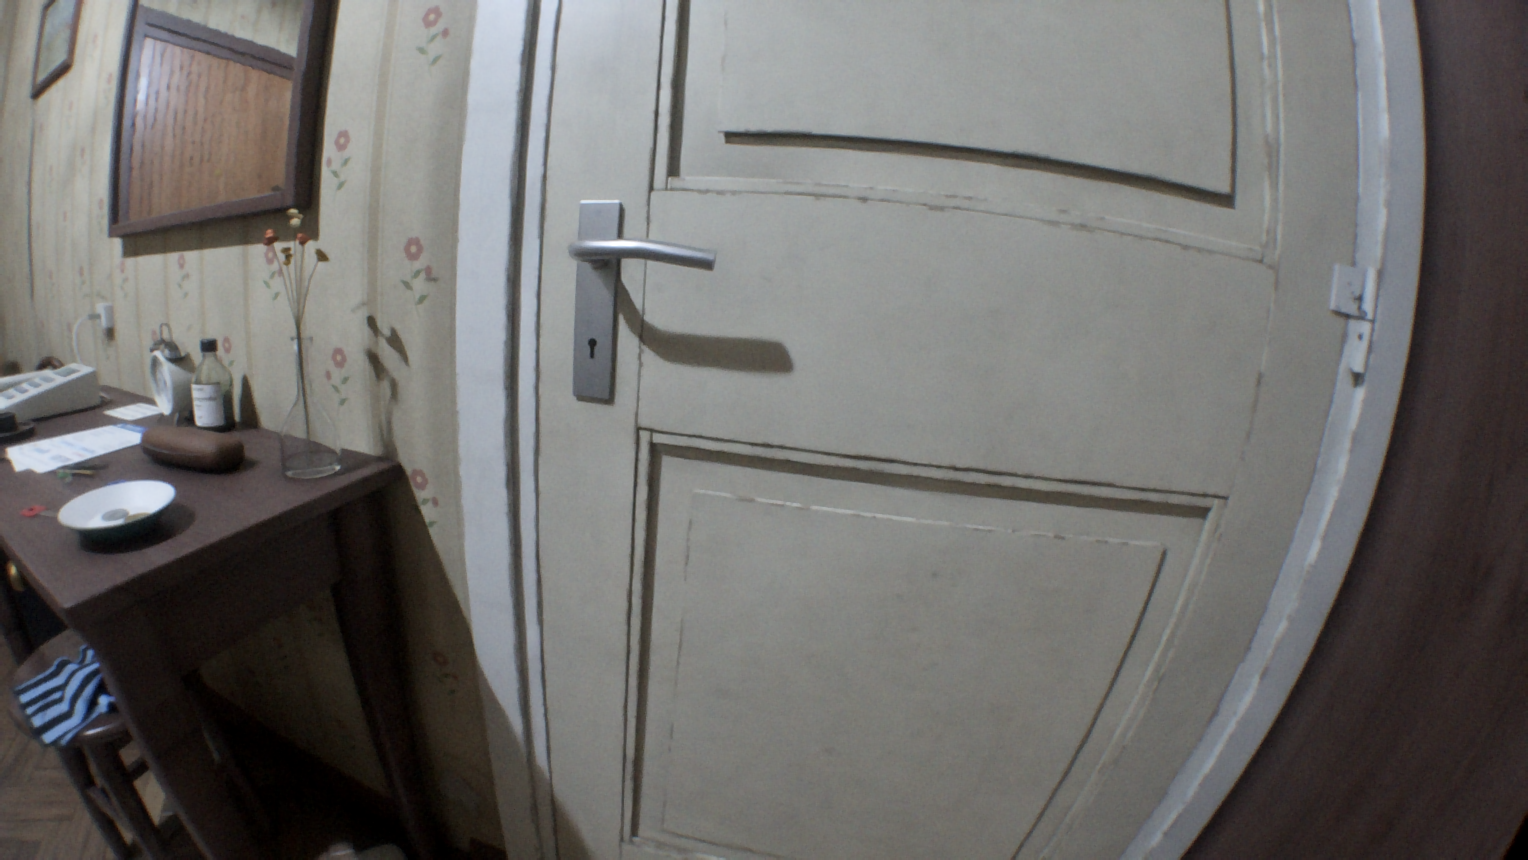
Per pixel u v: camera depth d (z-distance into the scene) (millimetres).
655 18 424
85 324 818
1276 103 285
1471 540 185
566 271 493
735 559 508
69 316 845
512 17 445
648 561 544
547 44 454
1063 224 373
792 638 509
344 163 540
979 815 491
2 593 559
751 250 445
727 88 427
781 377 459
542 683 604
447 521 589
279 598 460
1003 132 373
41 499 349
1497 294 170
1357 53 237
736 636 525
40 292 899
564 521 546
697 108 445
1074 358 387
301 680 773
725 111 431
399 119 510
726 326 464
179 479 455
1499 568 154
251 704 869
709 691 547
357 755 776
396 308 553
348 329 579
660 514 530
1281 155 293
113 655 276
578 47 447
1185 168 330
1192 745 400
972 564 447
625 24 432
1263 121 300
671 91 438
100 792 491
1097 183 365
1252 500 352
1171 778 412
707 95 441
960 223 395
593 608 558
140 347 745
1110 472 393
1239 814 358
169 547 332
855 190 415
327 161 547
